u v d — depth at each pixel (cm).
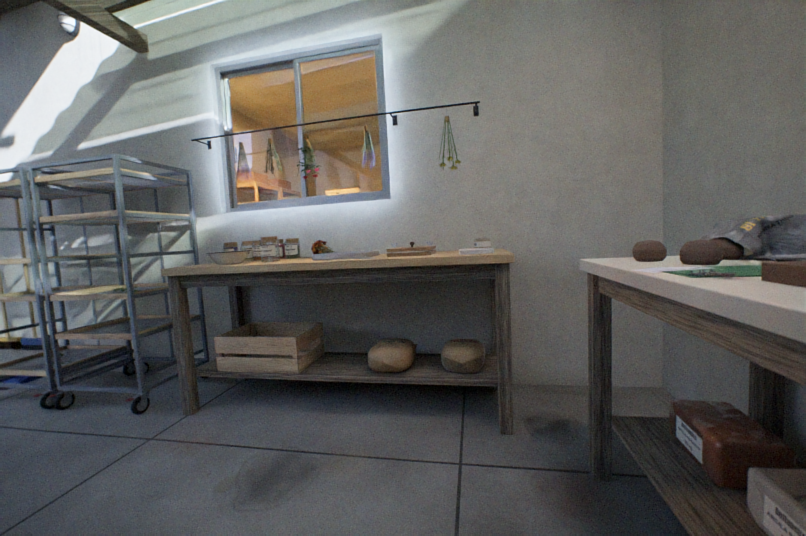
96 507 119.0
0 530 108.9
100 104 239.0
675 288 63.2
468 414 169.7
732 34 125.8
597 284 113.6
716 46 134.2
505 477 123.7
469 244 198.7
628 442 105.7
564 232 188.2
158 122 231.2
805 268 51.1
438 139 196.8
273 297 225.7
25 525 111.6
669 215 172.0
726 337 55.7
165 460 143.9
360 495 118.7
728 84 129.0
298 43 207.6
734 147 127.5
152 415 184.4
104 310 254.1
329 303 218.4
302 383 218.1
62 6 175.3
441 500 114.5
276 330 213.0
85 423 179.4
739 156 125.3
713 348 143.7
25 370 201.5
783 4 104.0
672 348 174.2
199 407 187.1
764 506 71.1
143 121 233.4
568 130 183.3
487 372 166.9
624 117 177.5
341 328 218.3
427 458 137.2
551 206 188.4
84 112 242.2
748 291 50.6
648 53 172.8
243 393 207.0
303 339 183.5
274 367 179.0
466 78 190.9
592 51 177.6
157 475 134.5
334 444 150.1
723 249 93.9
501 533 100.4
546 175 187.4
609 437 117.0
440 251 196.1
